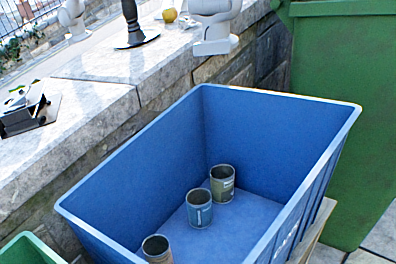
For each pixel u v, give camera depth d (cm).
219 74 90.6
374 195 90.9
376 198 91.2
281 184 78.2
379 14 57.5
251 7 83.2
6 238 64.2
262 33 97.7
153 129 69.7
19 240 57.4
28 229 67.3
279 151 71.6
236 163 85.2
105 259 62.9
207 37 63.6
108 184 67.6
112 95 65.2
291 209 42.1
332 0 61.5
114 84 69.3
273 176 78.4
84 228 53.1
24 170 57.2
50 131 62.8
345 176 93.5
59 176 66.0
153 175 77.7
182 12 94.2
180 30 81.8
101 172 64.4
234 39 63.1
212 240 82.6
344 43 66.7
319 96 80.6
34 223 67.7
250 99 67.5
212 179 84.4
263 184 83.1
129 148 67.0
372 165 84.3
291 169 72.5
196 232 86.1
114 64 78.4
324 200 79.5
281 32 106.0
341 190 98.5
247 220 83.1
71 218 55.9
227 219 85.6
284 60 119.3
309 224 74.4
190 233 86.5
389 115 71.4
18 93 70.6
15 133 66.7
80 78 81.6
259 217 82.5
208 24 61.2
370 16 59.4
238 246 78.7
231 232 82.3
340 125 56.3
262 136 72.2
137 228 83.4
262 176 81.3
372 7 57.5
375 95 70.4
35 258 62.3
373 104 72.2
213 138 85.0
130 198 75.3
